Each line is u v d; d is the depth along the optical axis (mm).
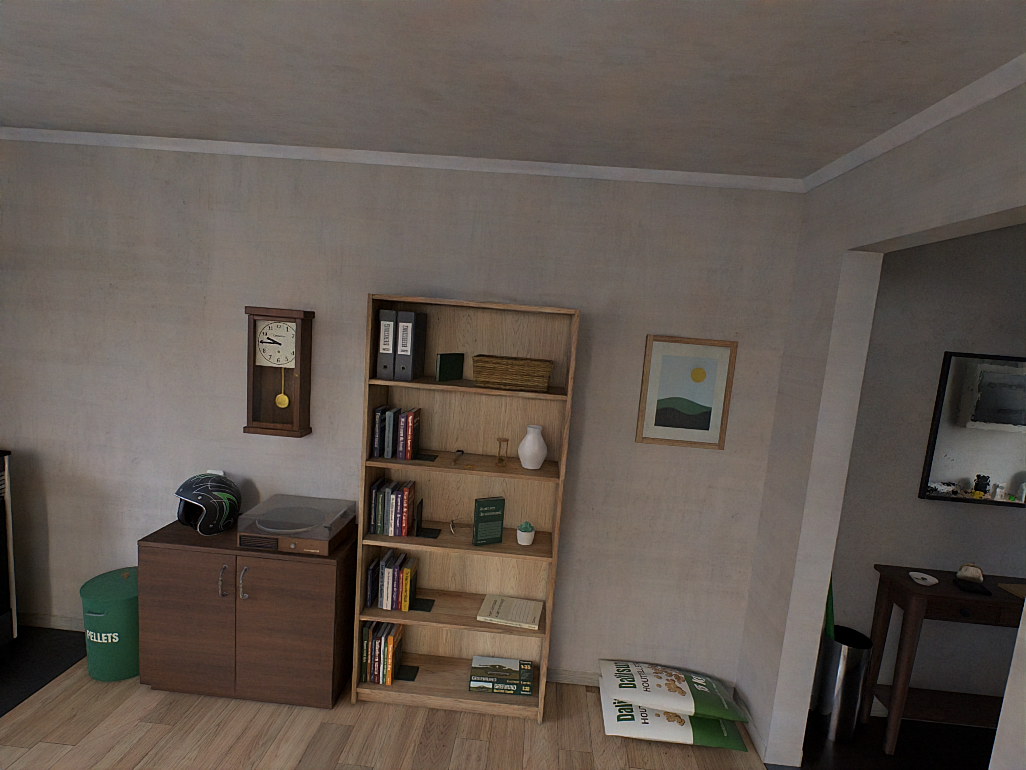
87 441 2770
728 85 1556
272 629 2392
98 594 2506
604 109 1794
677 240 2487
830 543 2227
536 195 2494
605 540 2692
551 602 2412
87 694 2459
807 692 2317
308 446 2710
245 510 2773
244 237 2591
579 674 2785
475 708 2533
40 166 2599
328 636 2382
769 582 2469
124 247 2628
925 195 1643
